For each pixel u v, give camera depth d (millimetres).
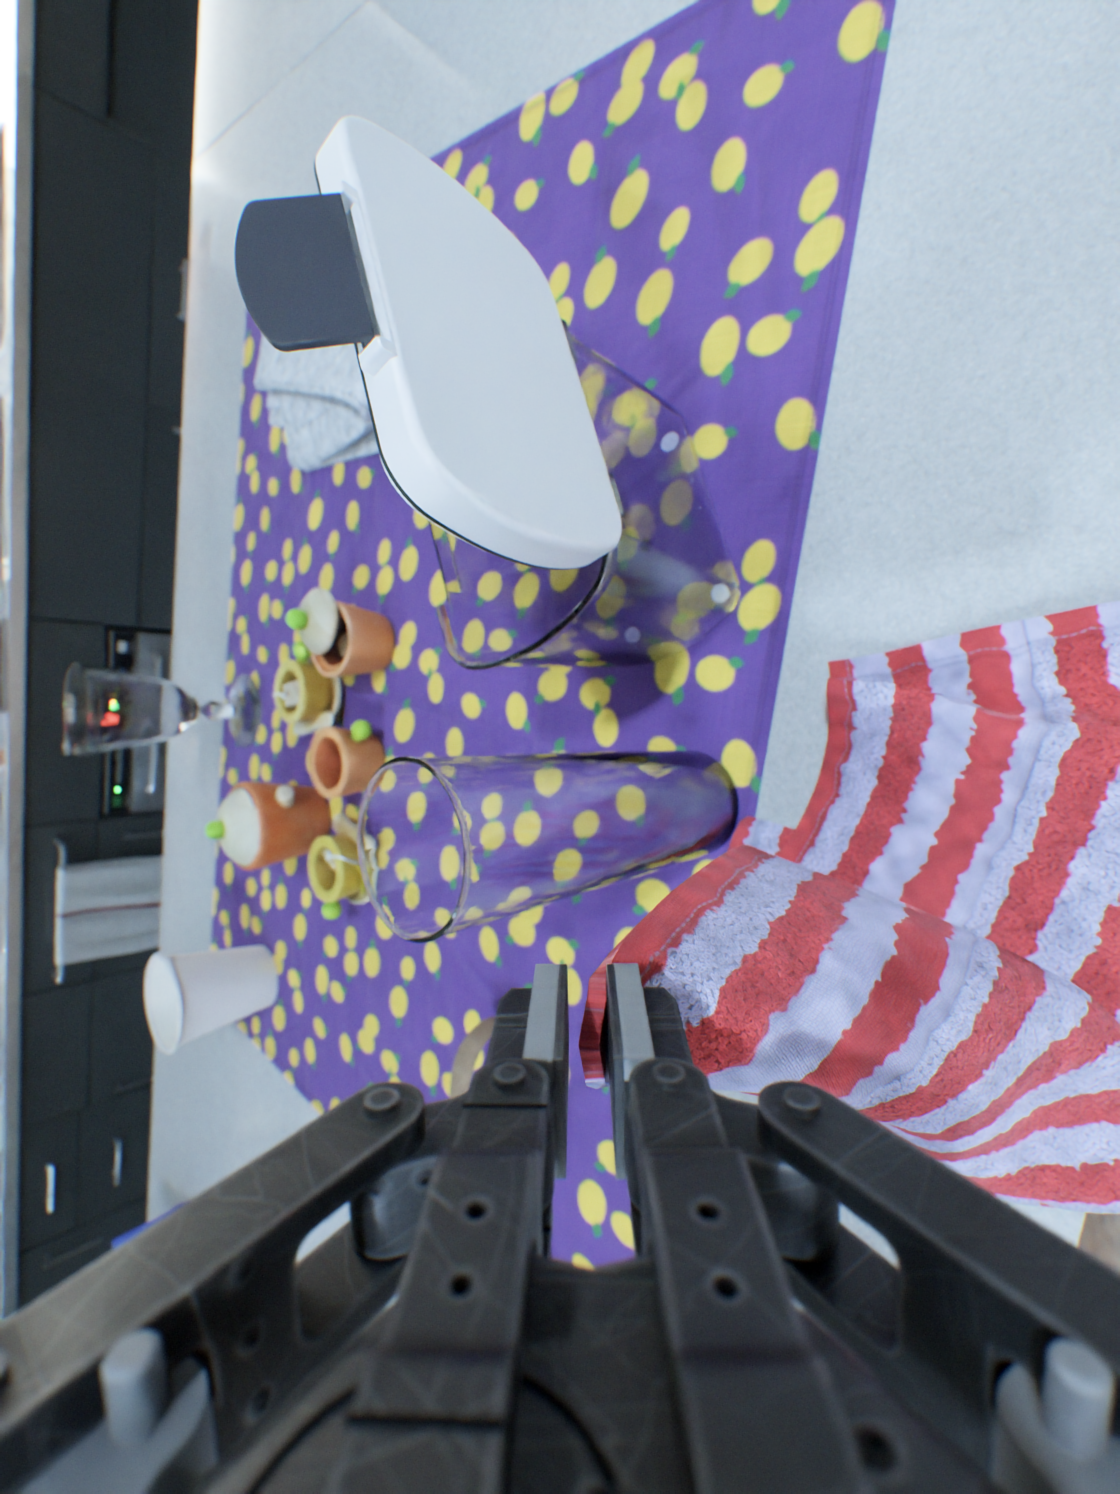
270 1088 720
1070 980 249
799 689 332
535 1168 84
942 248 287
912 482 297
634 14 386
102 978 1816
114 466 1622
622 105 392
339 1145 95
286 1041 692
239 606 740
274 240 180
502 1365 59
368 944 588
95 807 1729
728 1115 107
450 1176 83
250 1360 81
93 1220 1922
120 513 1649
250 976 679
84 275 1517
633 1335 69
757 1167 98
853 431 312
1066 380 260
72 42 1432
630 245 390
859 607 312
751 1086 172
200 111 778
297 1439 61
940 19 285
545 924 448
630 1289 74
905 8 294
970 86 279
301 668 579
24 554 1518
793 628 333
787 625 334
